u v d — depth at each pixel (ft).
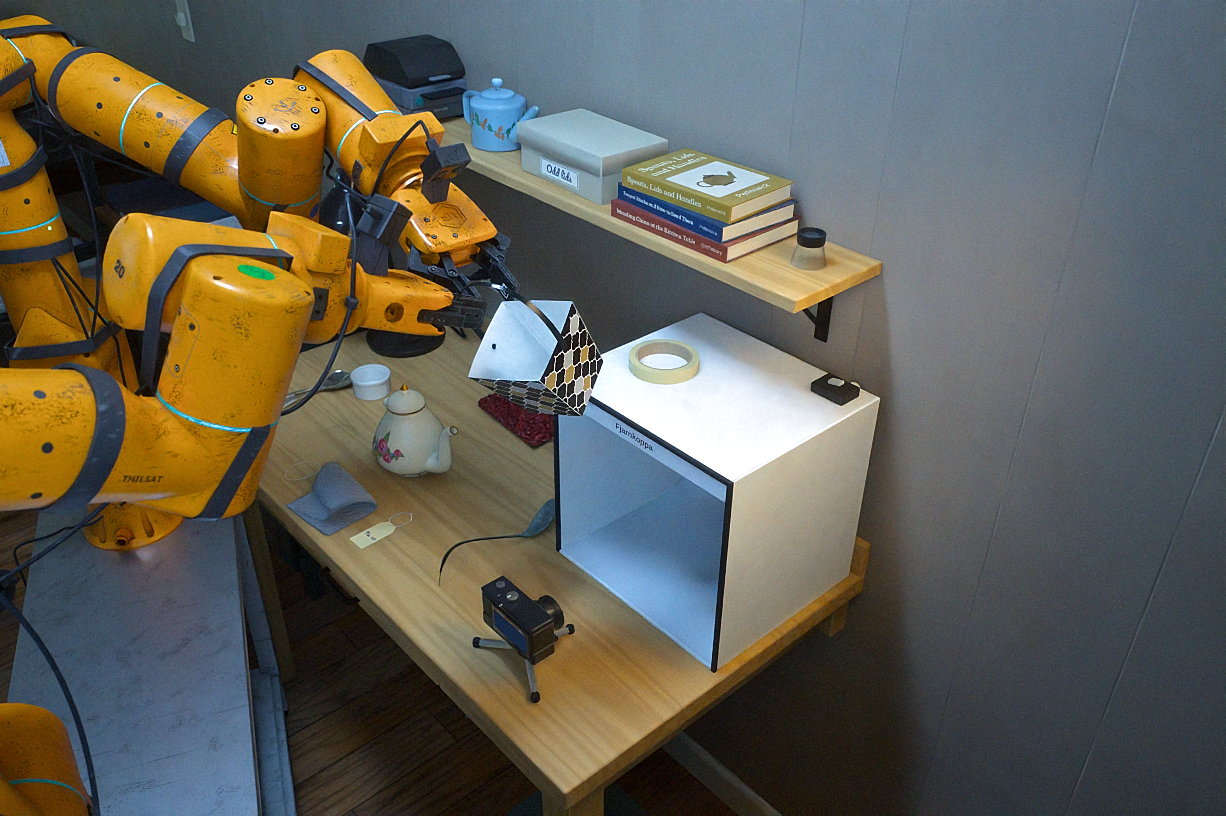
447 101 5.966
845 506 4.773
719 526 5.420
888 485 4.822
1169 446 3.723
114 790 4.199
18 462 2.321
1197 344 3.519
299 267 3.024
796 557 4.648
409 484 5.729
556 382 3.635
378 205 3.304
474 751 7.230
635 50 5.062
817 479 4.475
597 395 4.553
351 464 5.885
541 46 5.596
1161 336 3.603
